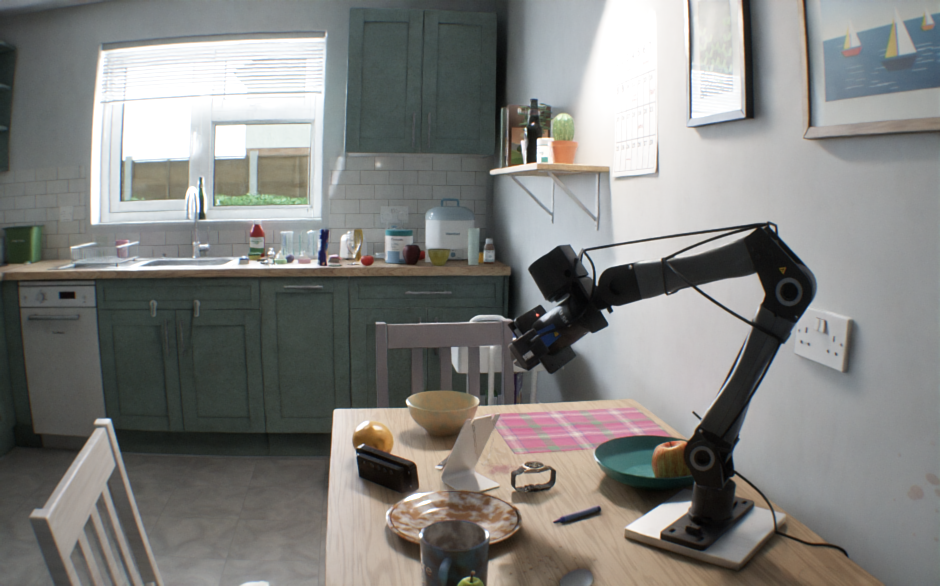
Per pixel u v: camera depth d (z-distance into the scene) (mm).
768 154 1198
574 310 1037
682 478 1088
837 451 993
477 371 2083
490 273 3157
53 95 3225
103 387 2944
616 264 1993
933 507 758
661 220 1684
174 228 3468
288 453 3201
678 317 1598
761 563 870
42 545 672
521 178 3116
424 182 3666
